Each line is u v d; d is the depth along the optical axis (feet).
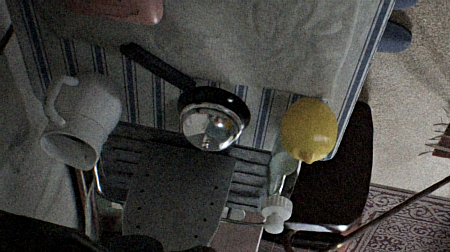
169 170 2.458
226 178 2.494
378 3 1.822
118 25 1.987
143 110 2.336
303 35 1.941
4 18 2.693
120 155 2.677
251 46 2.006
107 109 2.120
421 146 6.867
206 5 1.885
